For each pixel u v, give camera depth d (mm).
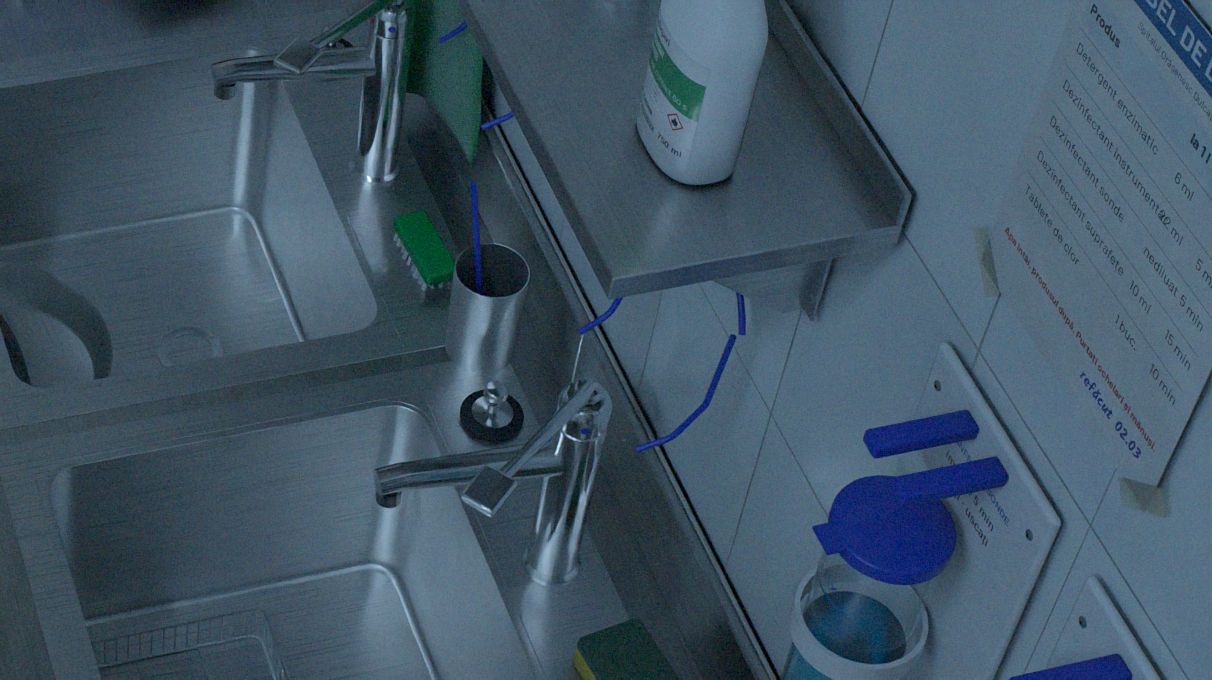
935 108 1742
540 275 2504
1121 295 1539
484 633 2378
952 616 1801
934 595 1823
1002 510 1707
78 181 2902
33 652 2266
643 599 2319
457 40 2559
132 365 2818
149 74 2821
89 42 2835
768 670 2143
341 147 2722
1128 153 1508
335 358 2513
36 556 2338
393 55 2558
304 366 2505
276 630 2574
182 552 2544
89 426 2449
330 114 2758
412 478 2182
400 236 2601
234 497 2507
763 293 1937
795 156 1839
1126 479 1566
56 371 2807
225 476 2482
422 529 2520
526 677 2281
